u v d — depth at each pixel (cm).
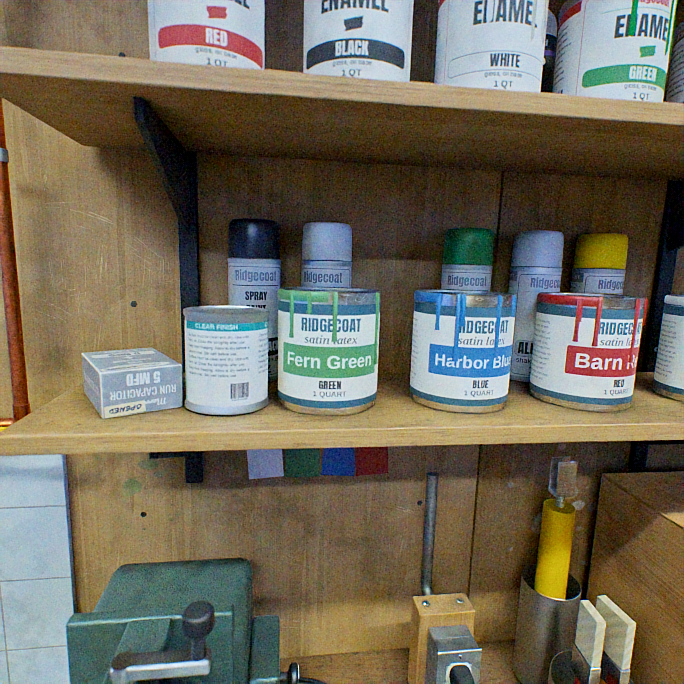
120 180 58.7
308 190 61.8
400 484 70.8
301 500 69.2
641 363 72.7
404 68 43.7
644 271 70.1
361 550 71.9
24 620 65.5
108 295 60.8
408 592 74.2
